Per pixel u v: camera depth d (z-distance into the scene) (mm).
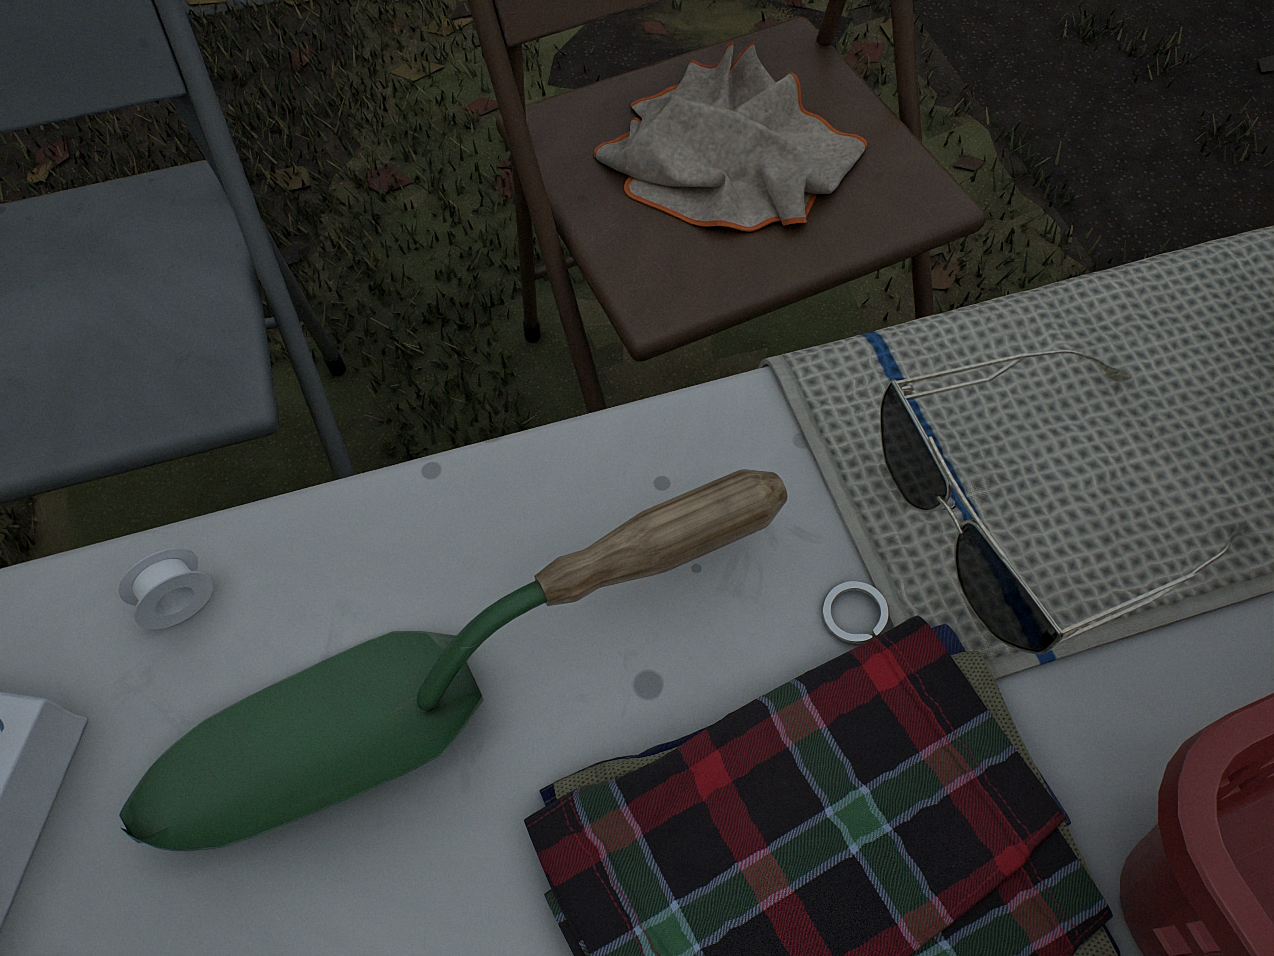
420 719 429
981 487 485
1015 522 475
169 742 433
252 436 887
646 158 999
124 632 459
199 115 879
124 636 458
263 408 885
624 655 449
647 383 1430
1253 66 1757
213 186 1034
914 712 418
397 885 401
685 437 507
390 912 396
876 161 1028
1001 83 1747
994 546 416
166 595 457
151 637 458
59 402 893
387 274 1545
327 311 1511
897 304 1495
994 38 1810
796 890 384
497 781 421
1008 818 396
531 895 398
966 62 1778
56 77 840
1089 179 1624
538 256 1550
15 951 392
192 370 908
